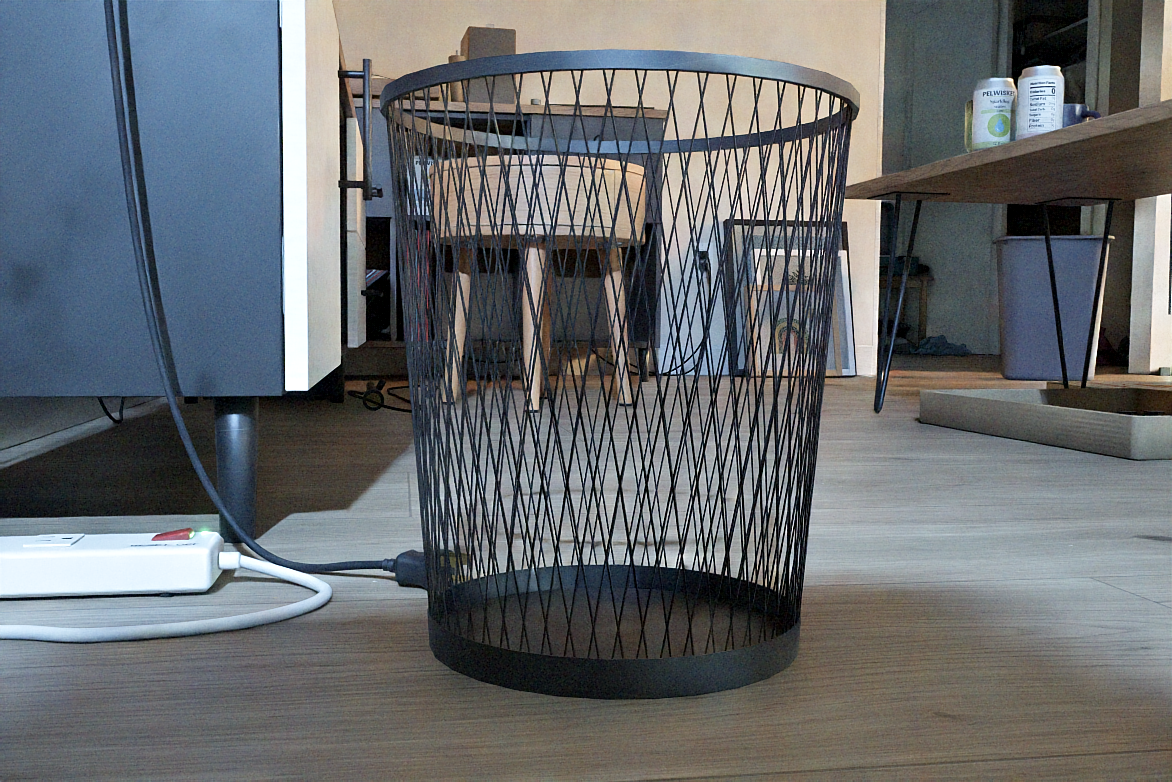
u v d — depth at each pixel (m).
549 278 2.510
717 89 3.705
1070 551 0.901
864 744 0.486
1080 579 0.803
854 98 0.574
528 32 3.594
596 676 0.541
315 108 0.967
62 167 0.842
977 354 6.399
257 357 0.874
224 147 0.860
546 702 0.537
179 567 0.726
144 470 1.332
